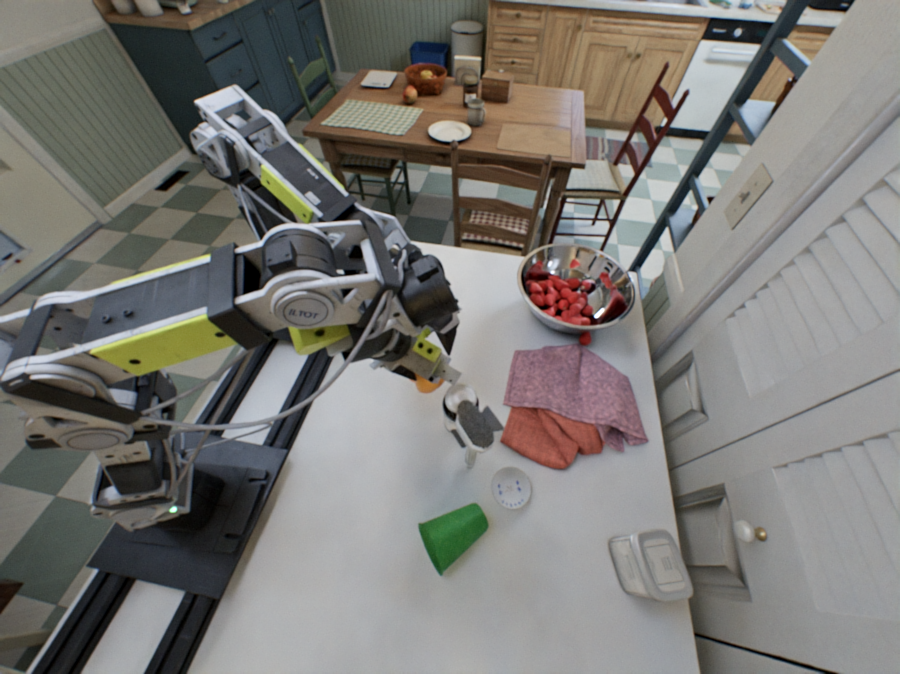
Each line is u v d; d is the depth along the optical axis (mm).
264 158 457
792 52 721
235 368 736
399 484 647
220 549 535
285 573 565
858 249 495
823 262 536
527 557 584
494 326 865
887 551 396
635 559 509
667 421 898
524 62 2978
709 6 2542
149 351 245
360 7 3348
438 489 643
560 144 1628
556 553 589
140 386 310
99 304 258
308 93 3394
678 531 777
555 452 673
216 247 2262
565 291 869
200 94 2472
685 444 802
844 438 460
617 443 691
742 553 592
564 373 762
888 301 442
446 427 694
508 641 522
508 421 720
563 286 880
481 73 3602
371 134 1651
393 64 3687
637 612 545
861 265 482
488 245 1656
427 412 730
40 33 1920
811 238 561
